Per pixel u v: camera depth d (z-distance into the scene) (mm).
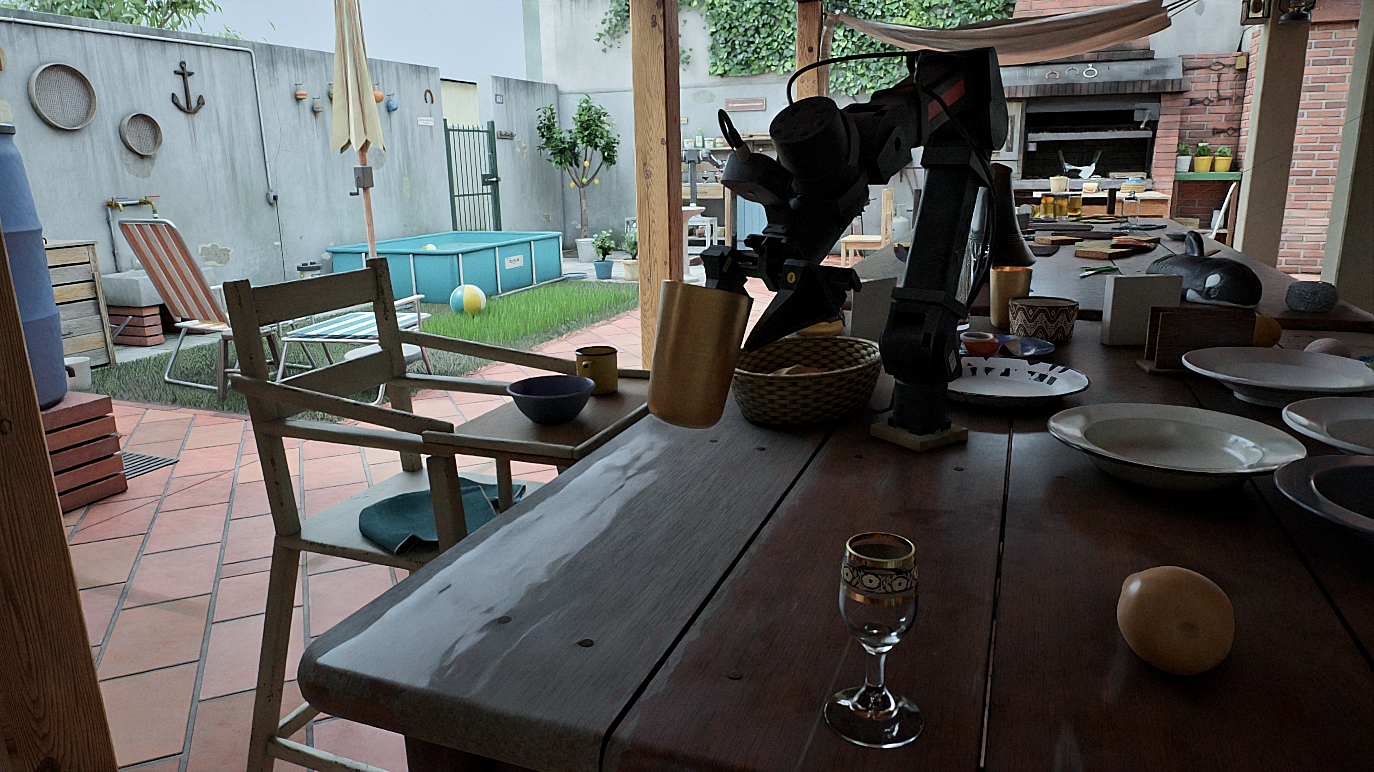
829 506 840
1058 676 556
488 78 9783
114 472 3054
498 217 10104
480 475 1570
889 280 1531
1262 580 673
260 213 6961
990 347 1412
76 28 5484
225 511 2900
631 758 499
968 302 991
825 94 5716
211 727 1768
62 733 1355
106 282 5664
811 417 1078
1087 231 3485
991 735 501
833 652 591
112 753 1436
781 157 755
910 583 481
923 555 732
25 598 1290
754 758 487
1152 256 2687
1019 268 1694
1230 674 553
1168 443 966
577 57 10920
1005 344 1404
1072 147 9030
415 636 621
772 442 1033
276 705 1389
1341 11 7325
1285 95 4587
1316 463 796
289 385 1337
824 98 749
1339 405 992
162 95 6094
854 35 9602
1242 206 4857
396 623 639
